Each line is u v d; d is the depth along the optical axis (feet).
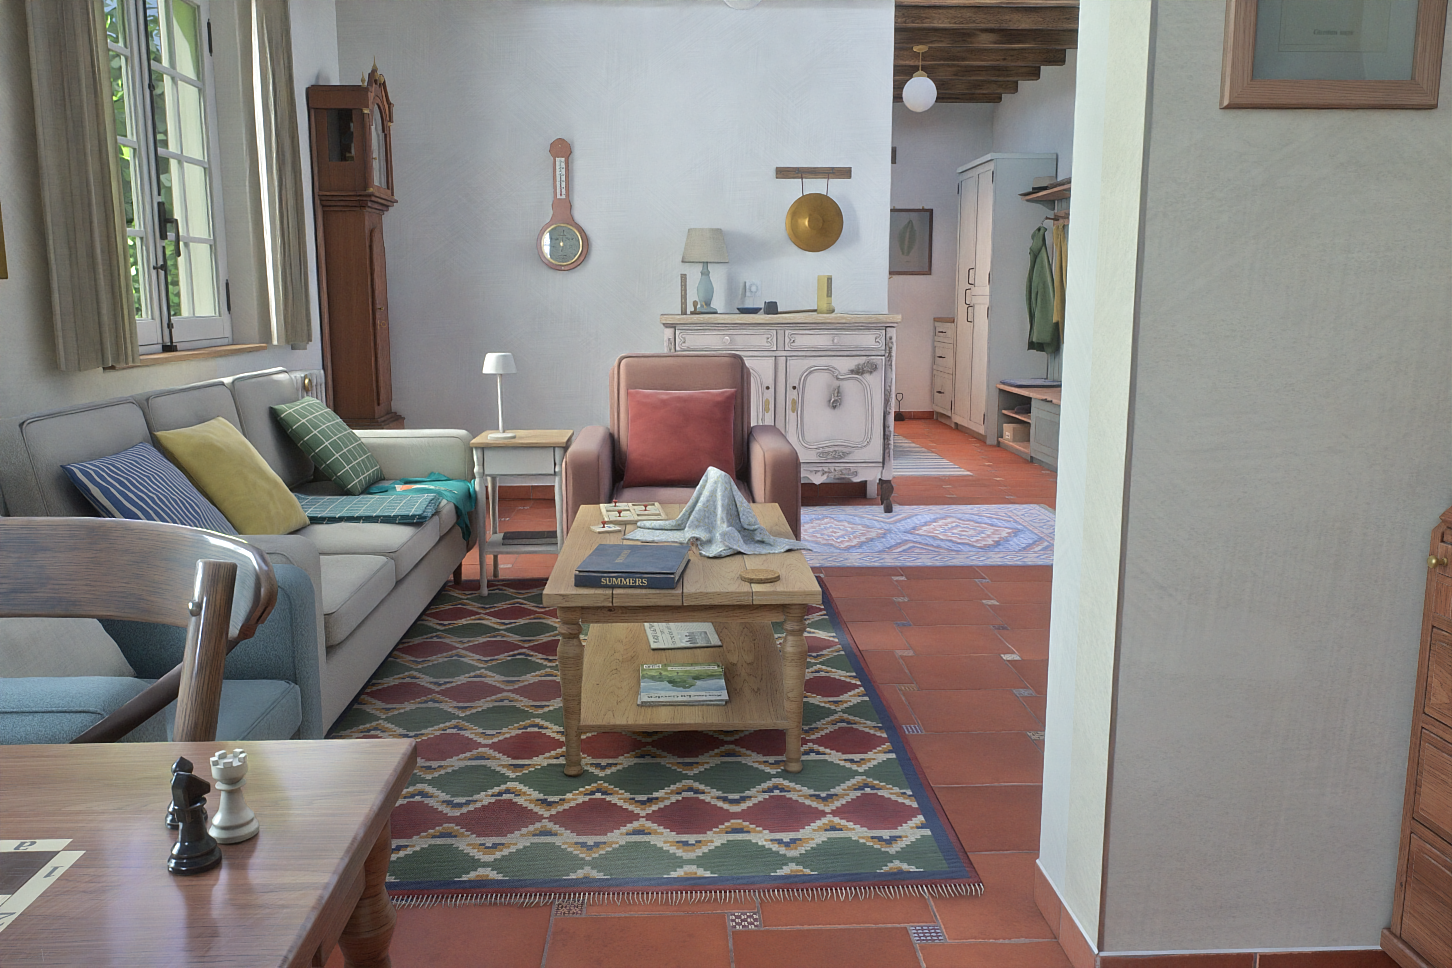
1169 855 5.796
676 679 9.468
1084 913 6.070
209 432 10.085
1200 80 5.177
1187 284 5.326
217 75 14.799
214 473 9.711
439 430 14.052
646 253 19.863
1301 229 5.304
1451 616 5.341
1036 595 13.885
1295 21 5.129
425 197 19.574
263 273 15.575
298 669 6.936
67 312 10.018
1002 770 8.782
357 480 12.603
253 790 2.751
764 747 9.194
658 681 9.420
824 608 13.265
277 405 12.373
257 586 3.296
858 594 13.947
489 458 13.562
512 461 13.578
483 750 9.146
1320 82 5.139
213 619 3.245
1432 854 5.489
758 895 6.964
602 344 20.091
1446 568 5.363
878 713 9.935
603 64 19.326
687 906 6.838
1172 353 5.376
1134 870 5.802
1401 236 5.326
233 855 2.432
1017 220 26.962
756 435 13.748
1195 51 5.155
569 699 8.530
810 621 12.738
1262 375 5.409
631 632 10.926
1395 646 5.656
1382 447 5.488
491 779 8.598
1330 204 5.290
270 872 2.359
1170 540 5.525
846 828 7.795
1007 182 26.810
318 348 17.968
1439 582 5.424
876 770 8.745
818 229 19.627
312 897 2.261
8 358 9.578
